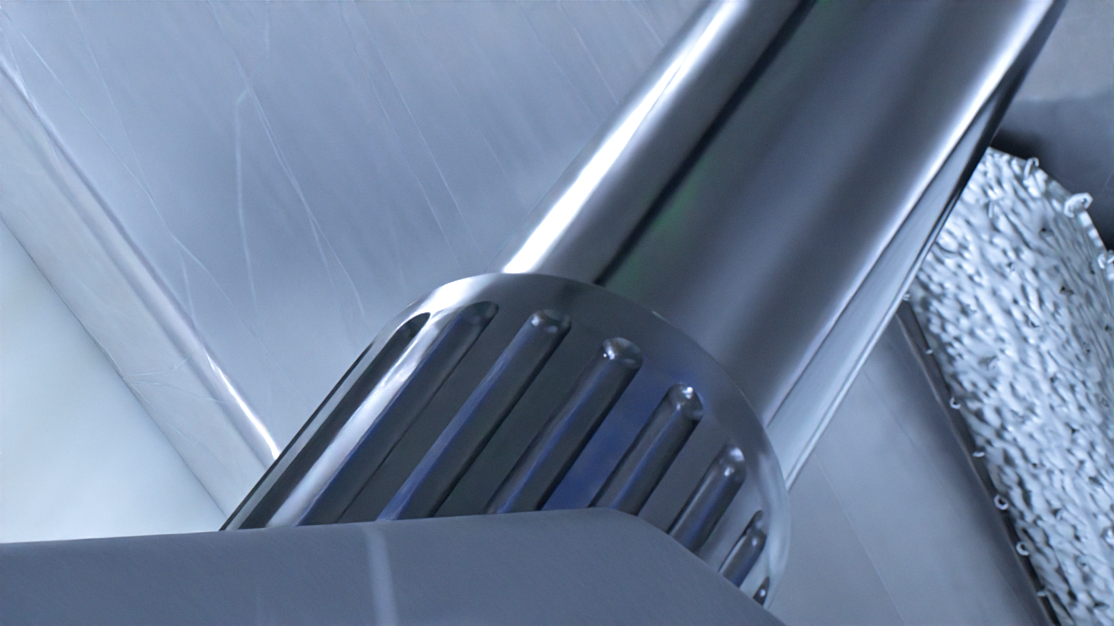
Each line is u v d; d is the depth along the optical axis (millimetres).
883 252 105
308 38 298
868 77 109
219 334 292
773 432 96
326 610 65
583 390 89
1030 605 398
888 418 371
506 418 87
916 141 109
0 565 57
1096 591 387
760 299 97
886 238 105
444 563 72
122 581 60
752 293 97
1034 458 374
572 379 89
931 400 378
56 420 303
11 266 298
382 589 68
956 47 114
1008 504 386
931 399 378
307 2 298
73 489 305
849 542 367
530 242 100
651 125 105
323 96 300
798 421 98
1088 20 313
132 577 60
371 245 306
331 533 69
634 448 88
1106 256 315
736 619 83
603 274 96
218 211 291
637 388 89
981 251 348
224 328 293
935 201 110
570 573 77
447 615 69
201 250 290
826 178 103
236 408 295
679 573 83
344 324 304
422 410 89
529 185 322
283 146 297
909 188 107
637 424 88
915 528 377
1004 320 355
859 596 369
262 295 296
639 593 79
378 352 94
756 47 109
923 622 380
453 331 92
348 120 303
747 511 90
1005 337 358
